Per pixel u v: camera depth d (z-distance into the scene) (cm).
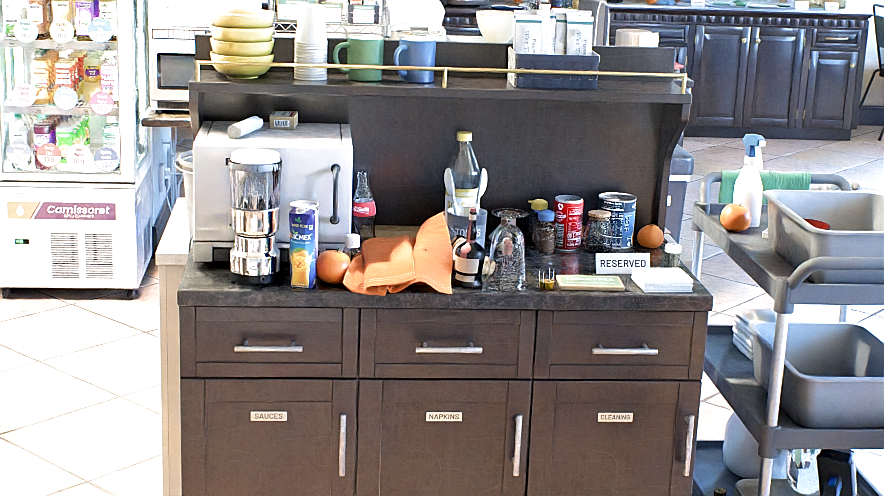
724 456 371.5
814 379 307.8
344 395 290.9
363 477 296.3
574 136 326.9
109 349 491.4
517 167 327.7
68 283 538.6
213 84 298.8
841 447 308.5
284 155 290.0
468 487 299.5
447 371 291.4
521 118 324.6
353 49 305.9
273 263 284.6
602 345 293.2
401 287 282.5
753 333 337.6
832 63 917.4
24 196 528.0
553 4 894.3
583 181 330.0
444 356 290.8
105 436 418.5
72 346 492.8
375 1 562.5
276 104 318.8
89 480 389.4
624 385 295.7
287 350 282.5
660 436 300.1
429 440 295.7
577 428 297.9
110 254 537.0
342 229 295.4
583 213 332.2
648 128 327.9
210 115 318.2
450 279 287.6
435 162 325.7
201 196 290.8
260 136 298.5
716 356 358.8
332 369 289.1
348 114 320.9
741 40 907.9
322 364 288.6
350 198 293.7
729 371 348.4
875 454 428.4
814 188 774.4
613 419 297.9
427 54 307.0
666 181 327.3
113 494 381.6
